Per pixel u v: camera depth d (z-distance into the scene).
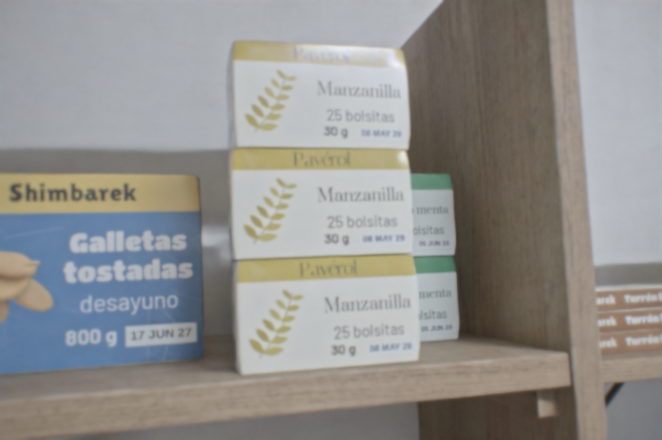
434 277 0.531
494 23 0.521
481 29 0.544
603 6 0.842
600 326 0.601
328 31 0.740
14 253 0.440
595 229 0.807
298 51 0.414
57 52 0.661
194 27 0.700
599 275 0.802
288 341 0.394
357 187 0.414
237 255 0.394
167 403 0.359
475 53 0.557
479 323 0.561
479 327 0.561
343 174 0.413
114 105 0.671
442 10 0.626
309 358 0.396
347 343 0.403
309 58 0.415
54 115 0.655
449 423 0.633
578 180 0.437
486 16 0.534
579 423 0.420
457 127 0.598
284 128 0.407
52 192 0.451
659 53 0.858
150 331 0.462
